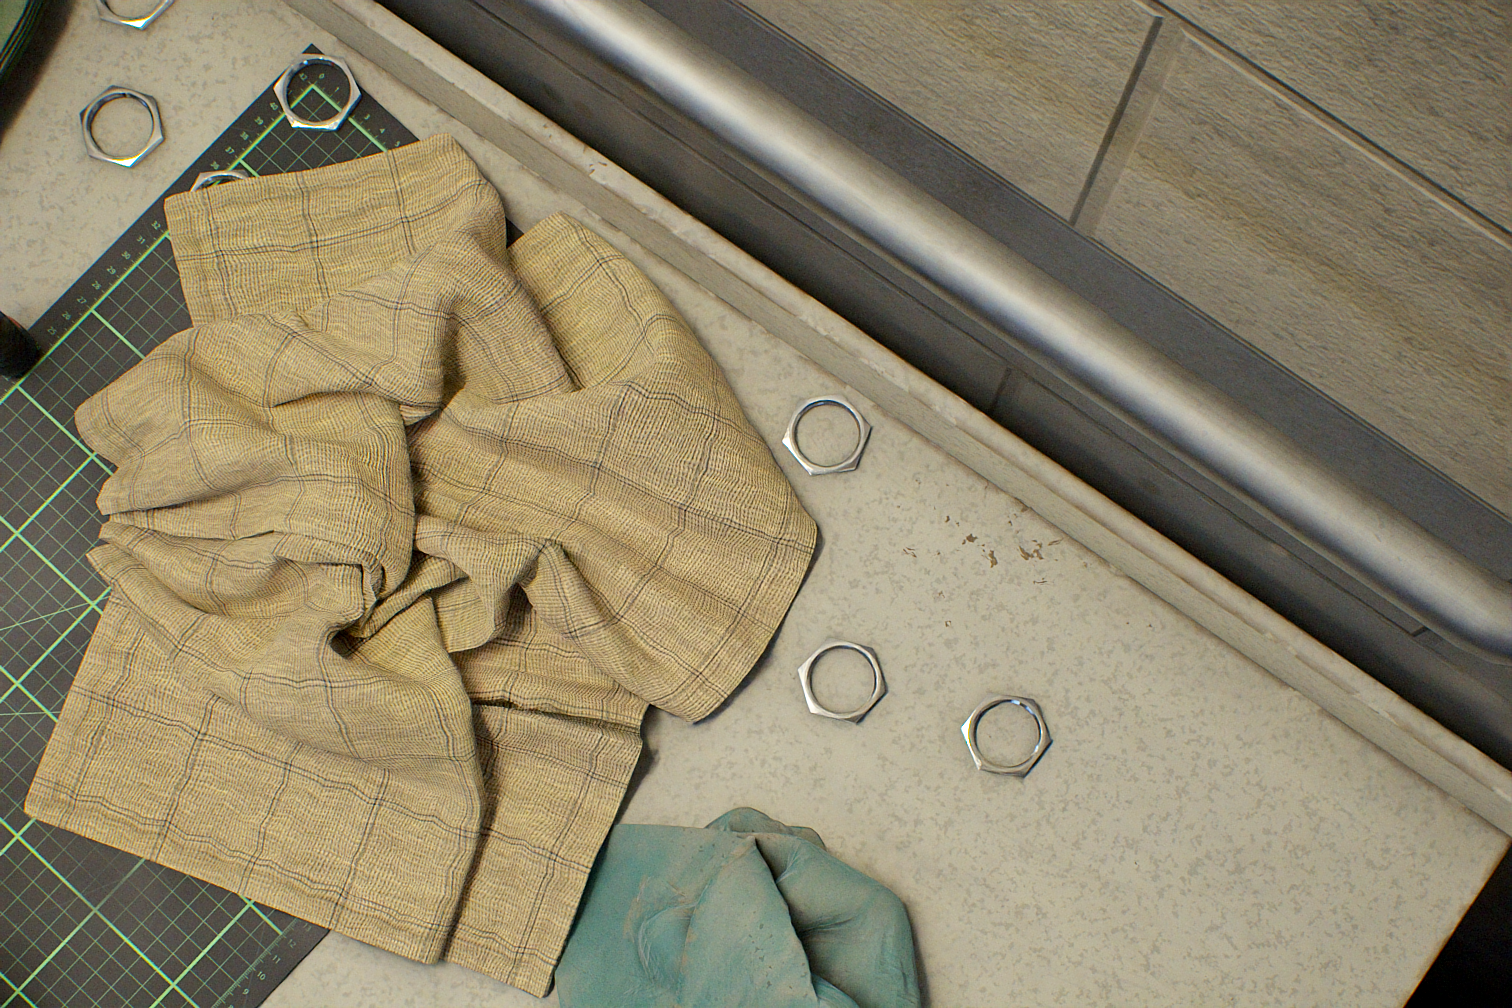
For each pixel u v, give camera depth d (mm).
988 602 1216
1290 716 1209
